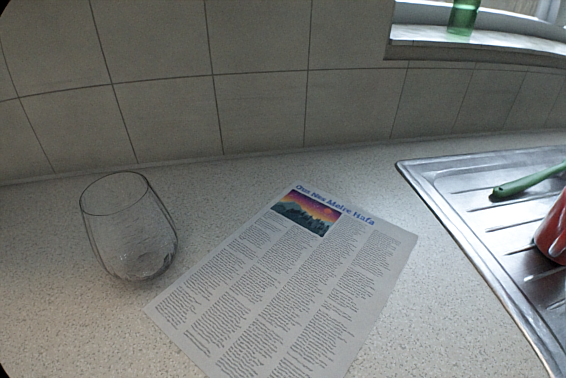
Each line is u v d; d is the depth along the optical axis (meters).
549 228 0.363
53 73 0.378
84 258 0.352
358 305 0.318
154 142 0.486
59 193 0.447
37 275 0.327
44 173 0.470
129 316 0.298
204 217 0.417
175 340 0.281
